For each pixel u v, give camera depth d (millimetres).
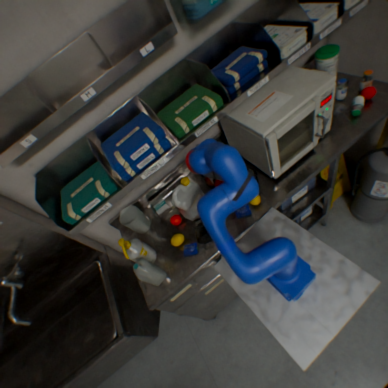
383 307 1260
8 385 1217
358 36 1072
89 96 717
